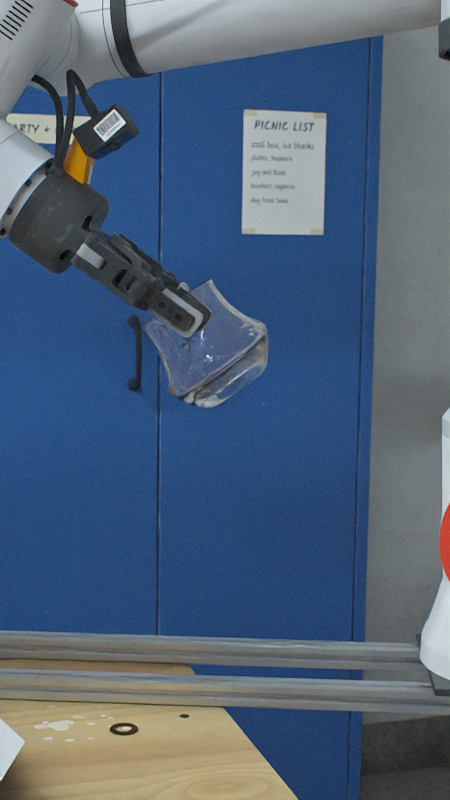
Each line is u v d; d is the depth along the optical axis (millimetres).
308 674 2260
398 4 957
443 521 835
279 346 2154
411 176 2669
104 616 2132
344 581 2254
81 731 948
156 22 993
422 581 2817
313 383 2182
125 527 2120
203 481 2149
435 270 2717
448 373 2761
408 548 2795
